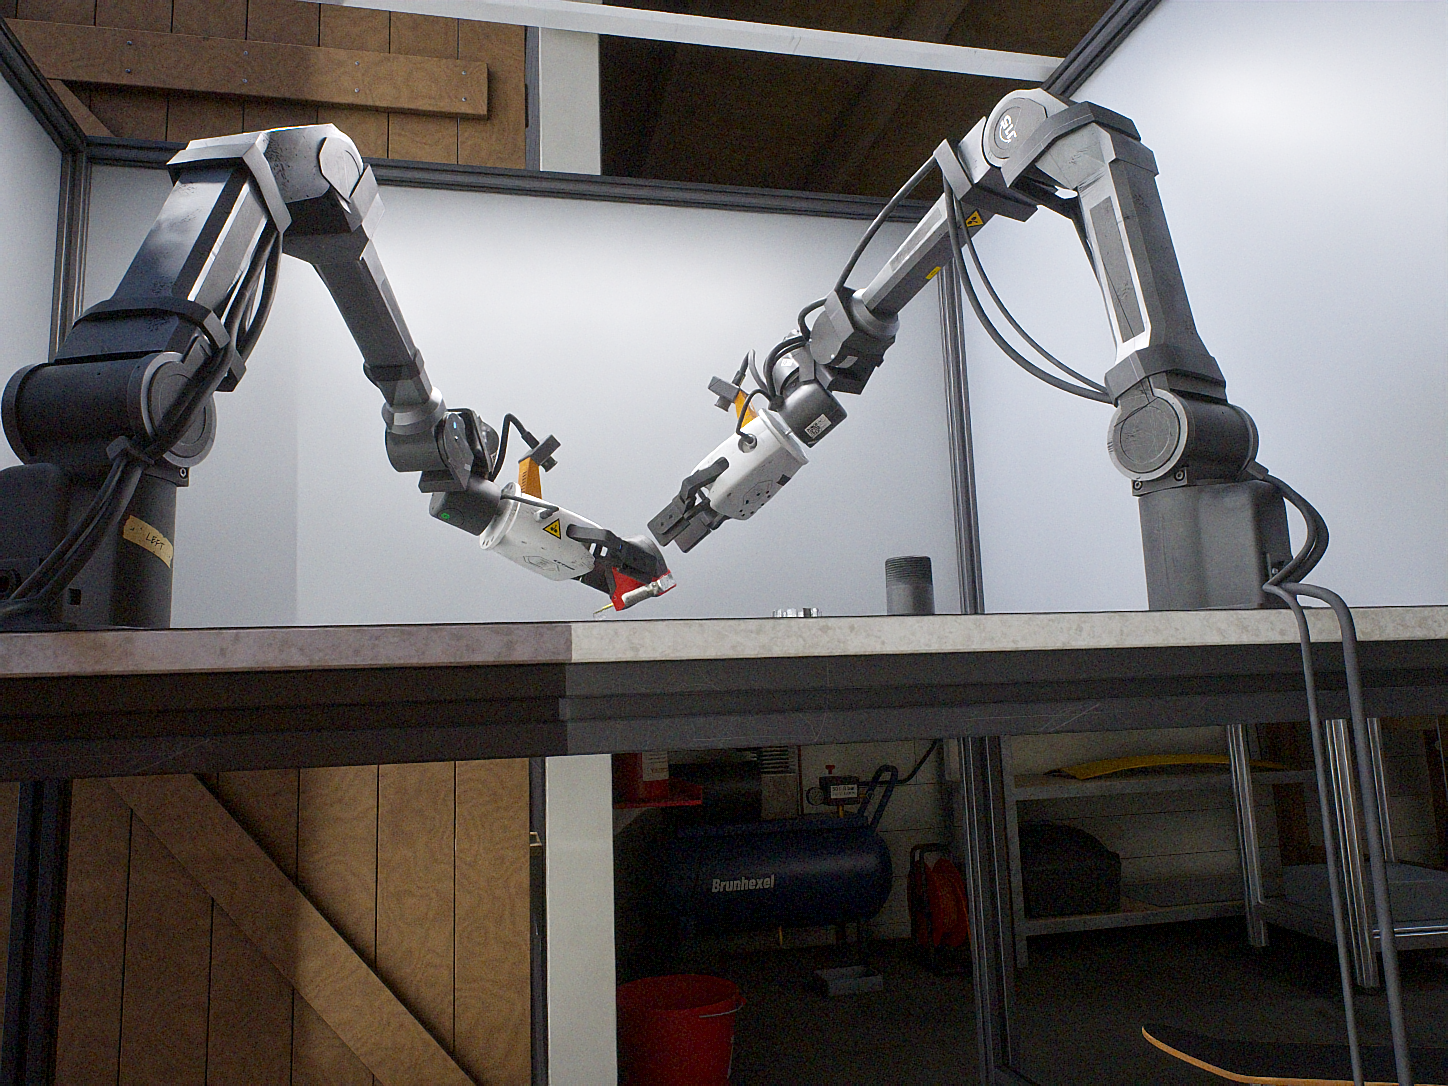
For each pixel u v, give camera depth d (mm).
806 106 3136
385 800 1604
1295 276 1045
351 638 499
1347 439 981
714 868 2869
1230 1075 1825
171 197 646
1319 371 1014
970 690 587
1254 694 616
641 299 1688
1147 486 698
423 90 1777
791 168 3499
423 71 1783
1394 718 3240
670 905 2824
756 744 544
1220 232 1152
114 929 1501
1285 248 1058
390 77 1769
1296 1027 2354
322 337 1565
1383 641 643
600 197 1689
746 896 2869
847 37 1363
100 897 1503
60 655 470
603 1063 1615
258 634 490
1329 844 559
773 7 2682
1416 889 2709
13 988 1298
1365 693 633
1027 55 1422
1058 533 1482
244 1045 1512
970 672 578
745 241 1745
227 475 1504
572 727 525
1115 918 3037
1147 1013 2493
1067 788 3068
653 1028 1884
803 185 3618
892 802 3407
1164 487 687
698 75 2961
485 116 1800
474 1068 1571
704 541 1647
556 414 1626
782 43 1356
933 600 909
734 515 1102
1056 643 581
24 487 503
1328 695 627
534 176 1650
